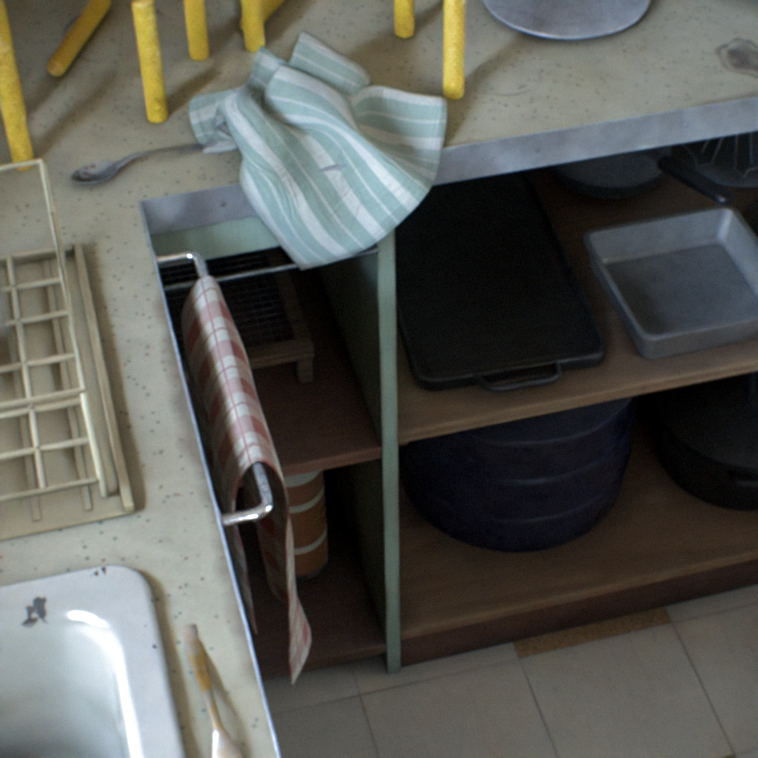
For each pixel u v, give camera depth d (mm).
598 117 1614
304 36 1579
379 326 1760
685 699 2187
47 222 1506
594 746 2137
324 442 1905
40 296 1425
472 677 2218
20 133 1534
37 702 1227
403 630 2172
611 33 1710
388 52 1701
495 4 1742
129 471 1281
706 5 1764
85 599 1175
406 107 1599
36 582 1186
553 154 1619
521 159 1612
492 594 2213
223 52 1705
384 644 2175
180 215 1549
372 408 1910
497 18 1747
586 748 2135
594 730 2154
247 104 1537
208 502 1257
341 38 1721
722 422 2259
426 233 2132
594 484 2205
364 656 2239
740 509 2308
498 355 1965
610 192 2190
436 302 2035
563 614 2244
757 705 2179
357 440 1907
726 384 2303
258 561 2278
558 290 2049
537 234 2128
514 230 2134
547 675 2219
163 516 1248
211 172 1556
